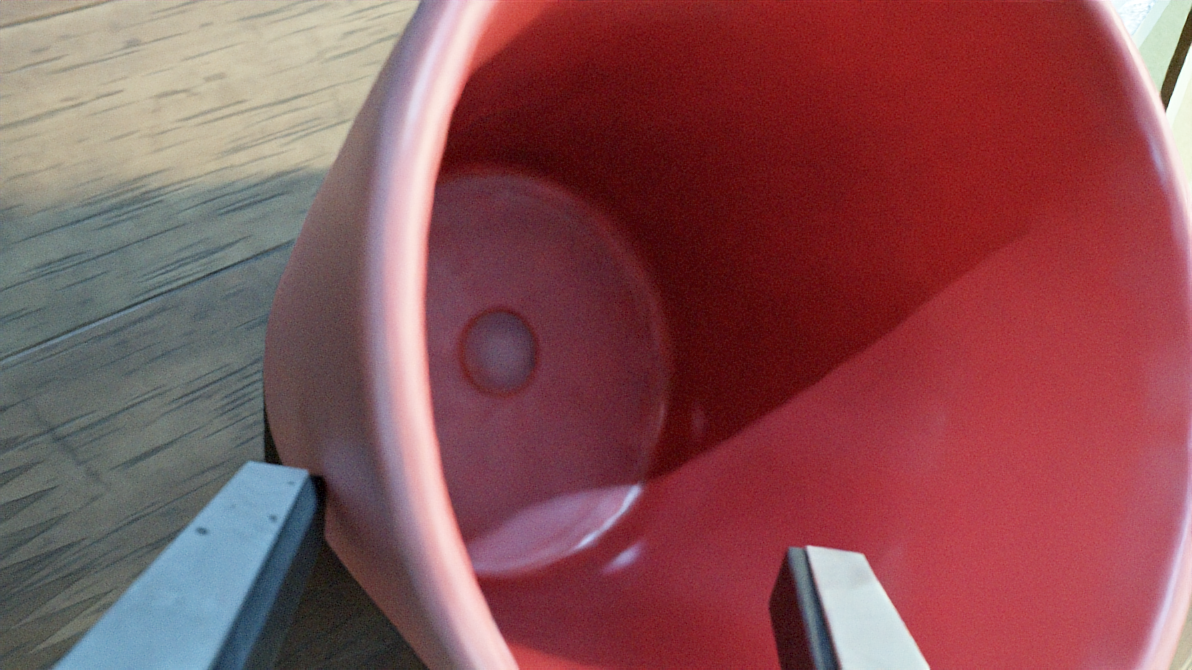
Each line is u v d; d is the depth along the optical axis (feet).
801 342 0.540
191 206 0.491
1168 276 0.401
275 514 0.290
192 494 0.483
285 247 0.514
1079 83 0.392
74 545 0.455
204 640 0.242
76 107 0.466
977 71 0.408
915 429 0.480
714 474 0.564
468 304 0.538
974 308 0.462
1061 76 0.393
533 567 0.549
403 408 0.212
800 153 0.486
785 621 0.309
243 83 0.508
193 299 0.488
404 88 0.220
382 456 0.214
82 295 0.463
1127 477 0.403
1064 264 0.428
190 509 0.482
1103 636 0.374
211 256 0.494
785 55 0.435
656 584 0.518
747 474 0.547
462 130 0.480
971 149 0.434
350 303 0.224
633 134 0.519
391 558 0.230
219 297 0.495
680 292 0.596
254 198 0.507
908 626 0.420
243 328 0.500
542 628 0.479
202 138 0.495
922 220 0.468
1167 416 0.400
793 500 0.515
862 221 0.490
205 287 0.492
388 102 0.222
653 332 0.608
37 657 0.445
